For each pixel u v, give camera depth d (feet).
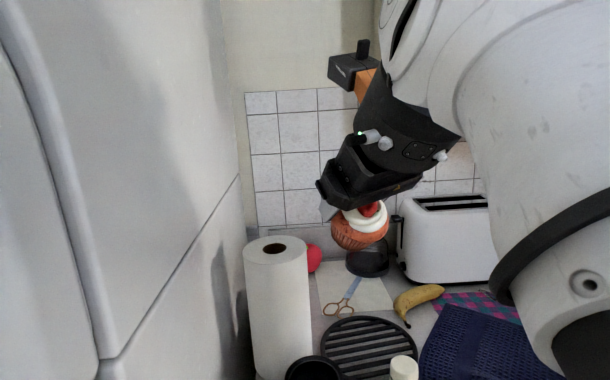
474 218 2.628
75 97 0.804
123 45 1.049
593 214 0.247
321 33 2.840
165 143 1.330
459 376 1.949
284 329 1.883
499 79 0.424
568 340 0.271
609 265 0.242
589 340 0.255
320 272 3.102
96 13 0.923
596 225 0.256
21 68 0.713
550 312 0.269
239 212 2.820
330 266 3.195
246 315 2.879
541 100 0.359
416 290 2.562
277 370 1.957
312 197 3.220
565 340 0.274
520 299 0.311
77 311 0.768
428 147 0.880
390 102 0.834
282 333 1.888
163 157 1.301
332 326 2.326
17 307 0.642
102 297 0.871
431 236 2.656
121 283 0.951
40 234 0.675
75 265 0.827
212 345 1.812
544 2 0.435
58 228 0.722
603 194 0.247
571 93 0.341
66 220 0.805
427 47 0.524
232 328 2.316
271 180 3.162
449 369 2.001
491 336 2.232
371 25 2.834
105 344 0.903
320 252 3.079
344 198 1.118
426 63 0.535
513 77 0.405
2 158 0.613
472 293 2.690
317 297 2.747
